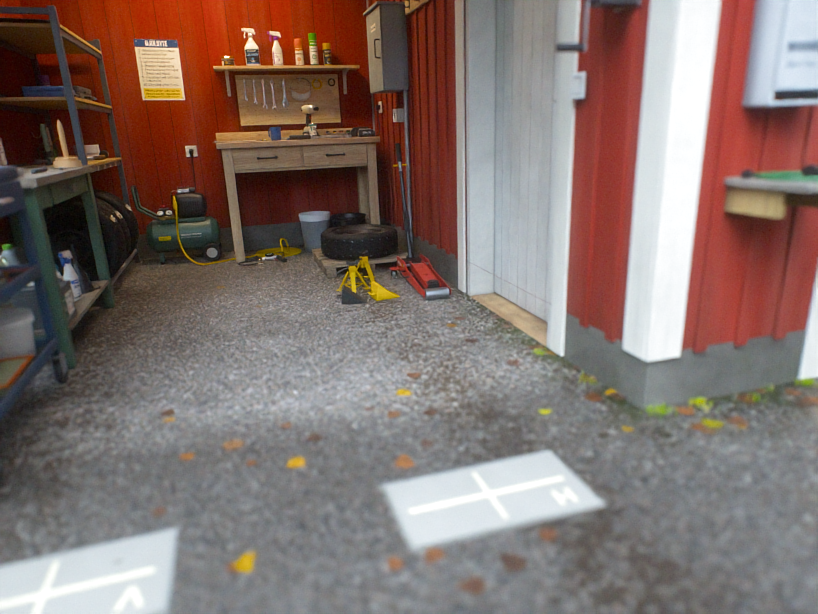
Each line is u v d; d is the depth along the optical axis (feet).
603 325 6.937
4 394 6.157
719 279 6.211
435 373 7.590
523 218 9.600
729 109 5.607
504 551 4.385
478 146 10.193
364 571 4.223
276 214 16.180
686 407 6.430
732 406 6.440
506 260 10.406
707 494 4.962
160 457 5.860
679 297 6.057
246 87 15.001
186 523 4.847
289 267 13.899
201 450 5.958
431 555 4.364
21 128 12.270
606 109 6.398
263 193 15.926
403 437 6.050
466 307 10.304
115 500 5.197
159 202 15.240
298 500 5.085
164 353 8.672
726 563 4.196
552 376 7.366
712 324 6.357
